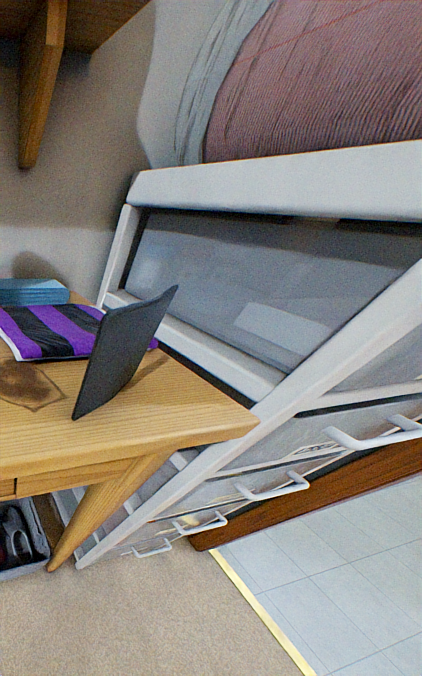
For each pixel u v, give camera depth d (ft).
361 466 1.477
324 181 0.508
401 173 0.424
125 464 0.778
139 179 0.959
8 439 0.493
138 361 0.604
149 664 2.111
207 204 0.737
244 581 2.610
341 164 0.483
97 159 0.994
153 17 0.772
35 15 0.642
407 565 2.792
